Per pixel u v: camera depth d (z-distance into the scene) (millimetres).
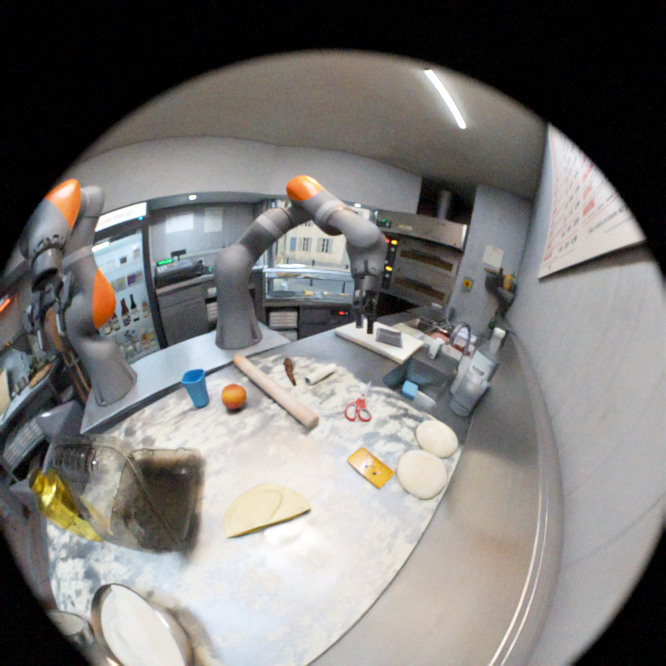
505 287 1059
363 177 1249
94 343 375
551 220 226
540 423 176
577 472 92
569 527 68
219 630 158
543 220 352
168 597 170
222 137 485
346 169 1166
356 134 654
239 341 826
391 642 107
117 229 477
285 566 278
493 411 410
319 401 603
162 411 486
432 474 410
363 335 946
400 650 86
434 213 1662
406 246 1839
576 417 126
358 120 450
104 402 473
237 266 616
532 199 549
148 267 869
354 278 551
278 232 603
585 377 122
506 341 631
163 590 176
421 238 1571
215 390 584
